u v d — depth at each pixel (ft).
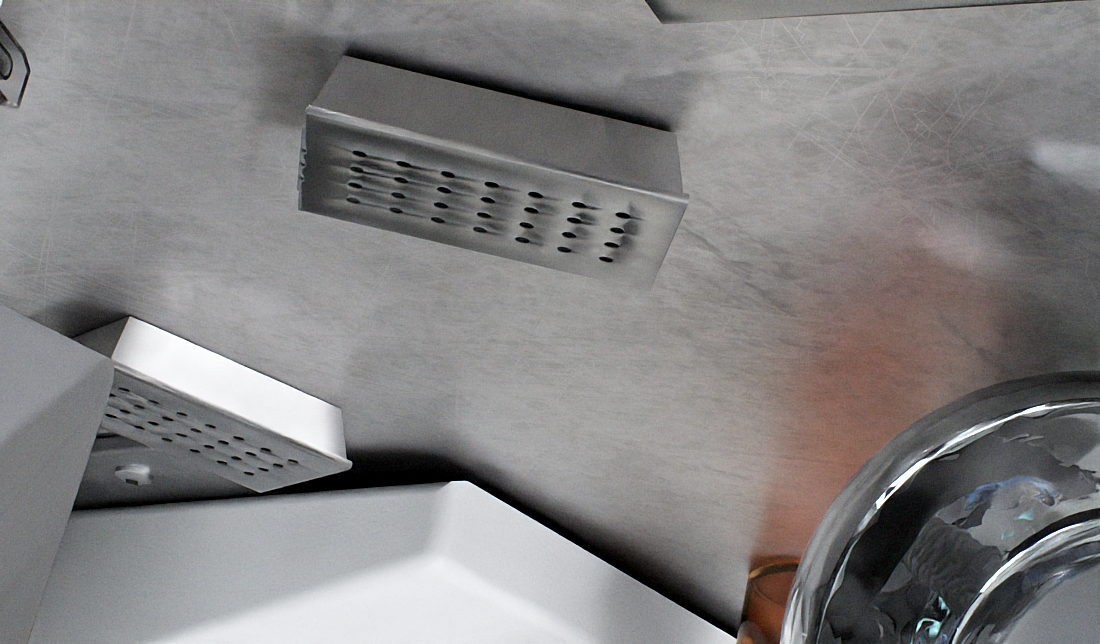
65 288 1.452
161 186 1.294
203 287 1.409
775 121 1.102
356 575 1.591
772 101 1.086
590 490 1.596
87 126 1.245
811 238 1.202
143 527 1.736
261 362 1.500
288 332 1.447
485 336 1.394
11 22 1.159
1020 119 1.060
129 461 1.682
